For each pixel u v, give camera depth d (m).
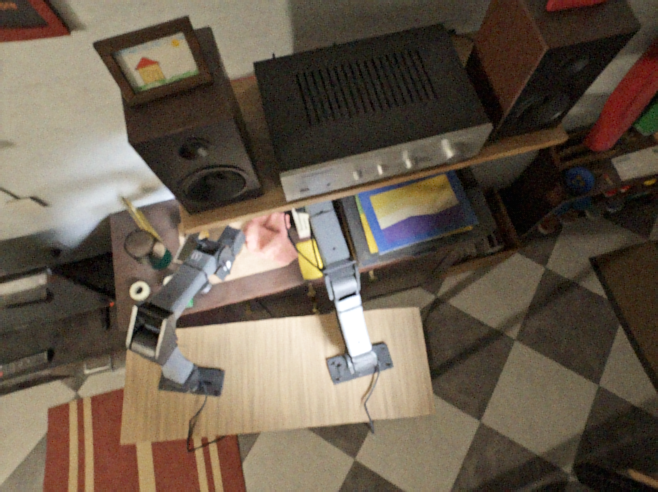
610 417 1.917
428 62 0.842
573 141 1.801
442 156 0.838
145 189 1.353
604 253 2.189
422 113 0.800
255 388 1.209
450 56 0.847
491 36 0.799
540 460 1.858
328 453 1.875
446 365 2.003
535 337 2.046
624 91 1.398
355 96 0.815
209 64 0.642
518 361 2.007
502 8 0.742
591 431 1.897
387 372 1.222
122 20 0.797
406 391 1.203
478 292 2.126
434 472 1.845
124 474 1.847
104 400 1.955
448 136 0.781
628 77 1.359
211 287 1.327
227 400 1.199
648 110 1.512
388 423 1.916
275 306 1.597
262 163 0.890
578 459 1.859
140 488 1.828
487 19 0.800
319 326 1.269
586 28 0.663
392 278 1.713
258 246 1.338
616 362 2.001
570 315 2.082
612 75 1.453
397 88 0.821
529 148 0.906
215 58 0.647
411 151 0.789
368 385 1.210
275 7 0.859
